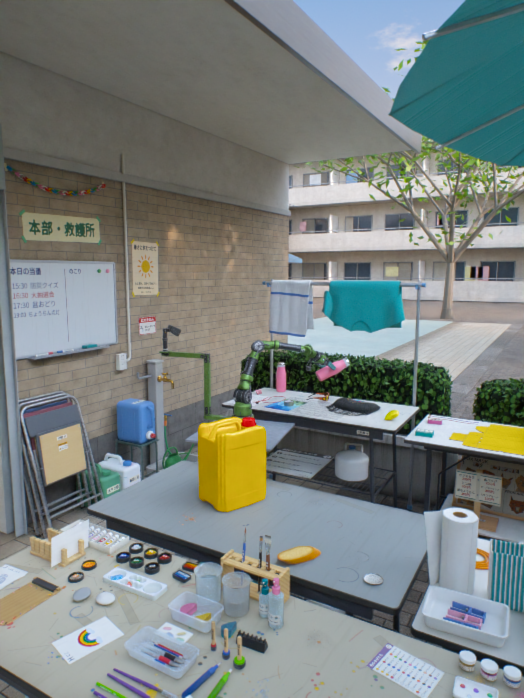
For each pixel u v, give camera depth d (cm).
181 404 470.5
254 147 533.4
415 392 349.4
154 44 292.1
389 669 122.9
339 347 1137.8
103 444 391.7
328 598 152.2
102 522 342.1
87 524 174.4
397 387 376.7
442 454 335.5
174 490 214.3
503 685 118.3
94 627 137.4
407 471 373.6
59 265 345.5
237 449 194.2
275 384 427.3
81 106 353.7
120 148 386.6
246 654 127.9
